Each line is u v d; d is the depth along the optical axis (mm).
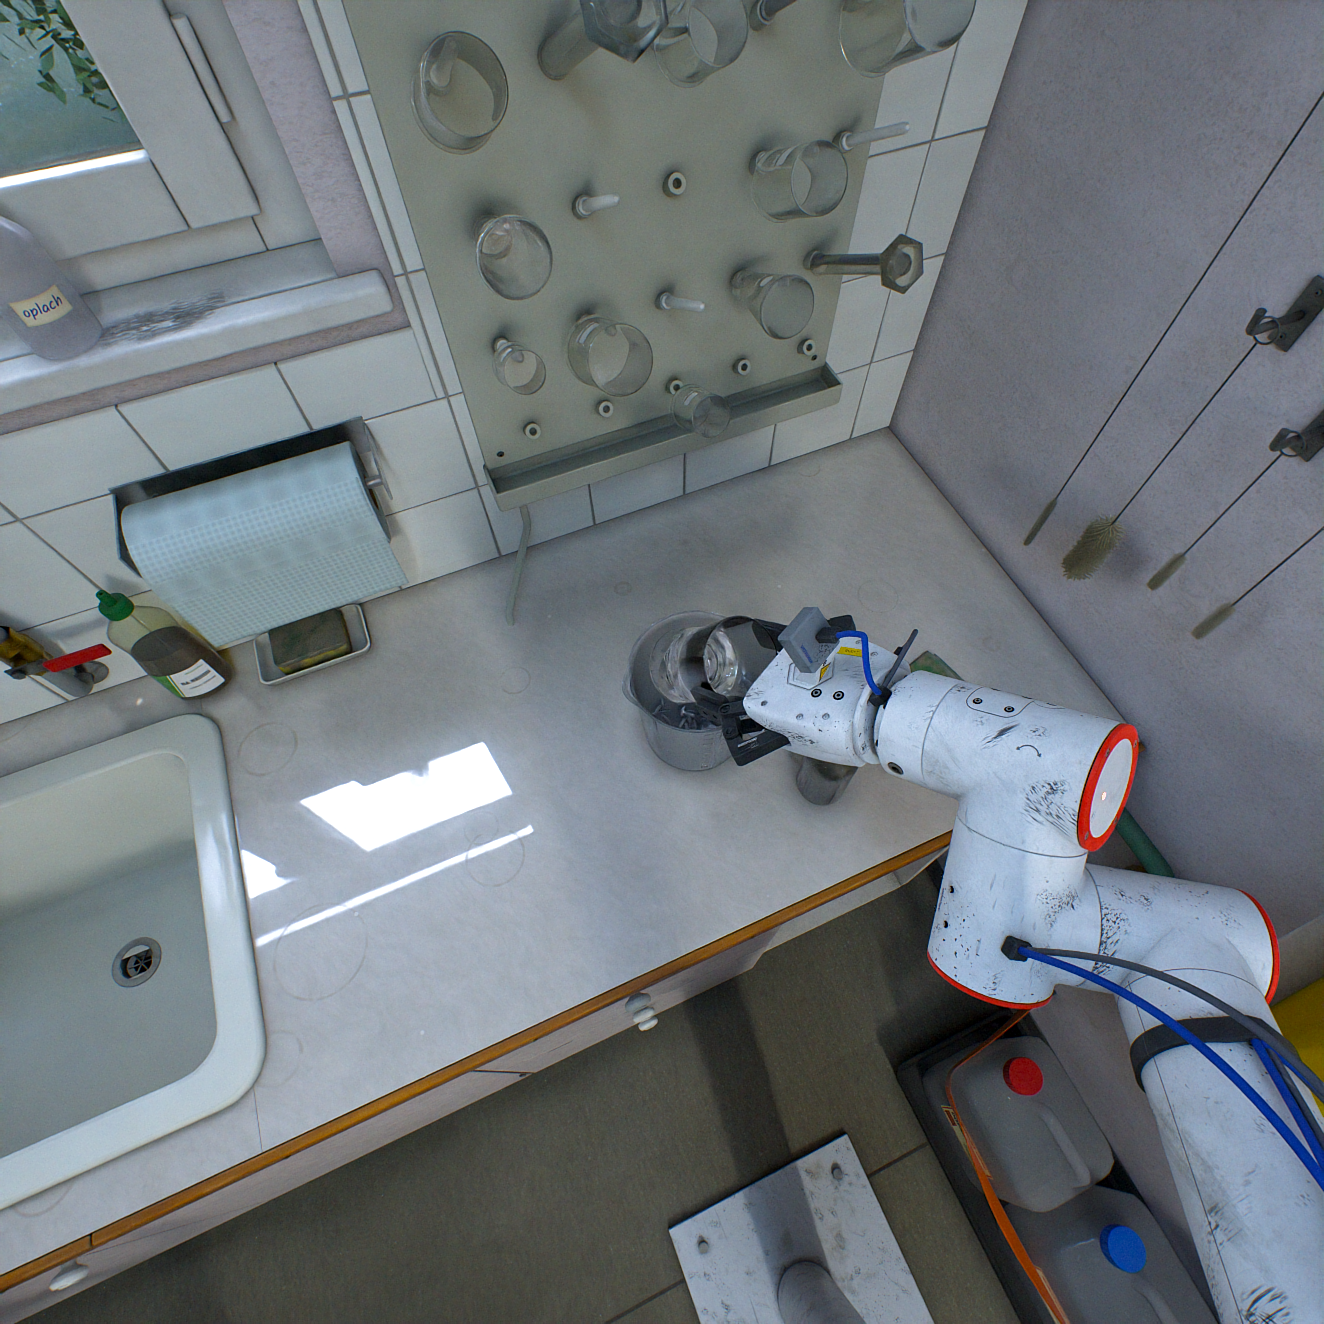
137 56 574
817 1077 1541
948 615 1081
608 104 673
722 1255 1387
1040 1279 1266
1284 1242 329
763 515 1174
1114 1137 1407
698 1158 1472
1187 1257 1321
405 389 839
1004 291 933
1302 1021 628
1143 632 919
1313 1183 342
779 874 898
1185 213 699
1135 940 450
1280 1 578
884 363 1133
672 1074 1544
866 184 867
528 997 832
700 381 991
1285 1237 330
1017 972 460
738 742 590
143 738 976
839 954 1658
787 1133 1492
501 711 1007
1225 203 664
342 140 632
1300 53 578
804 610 551
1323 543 689
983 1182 1326
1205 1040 398
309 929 869
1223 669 833
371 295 712
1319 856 805
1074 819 426
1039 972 461
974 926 468
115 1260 1117
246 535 758
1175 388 769
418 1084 791
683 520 1170
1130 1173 1400
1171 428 789
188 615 799
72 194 625
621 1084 1535
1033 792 441
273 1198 1354
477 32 592
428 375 837
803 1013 1600
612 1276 1383
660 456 1006
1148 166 715
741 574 1118
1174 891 468
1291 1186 342
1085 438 897
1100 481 899
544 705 1011
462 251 726
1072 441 917
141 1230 955
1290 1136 297
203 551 751
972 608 1087
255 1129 771
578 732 991
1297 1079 384
